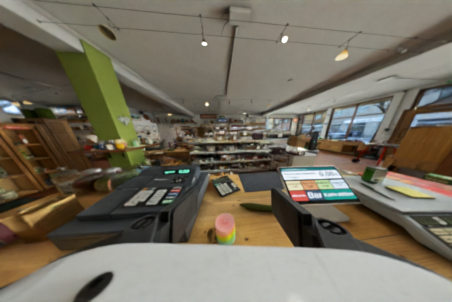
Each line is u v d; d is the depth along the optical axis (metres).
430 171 1.321
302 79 2.231
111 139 1.546
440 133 1.246
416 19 1.043
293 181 0.429
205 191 0.591
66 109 3.761
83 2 0.863
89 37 1.176
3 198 1.474
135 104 3.938
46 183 1.820
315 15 0.991
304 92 2.998
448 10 0.968
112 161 1.658
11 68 1.696
